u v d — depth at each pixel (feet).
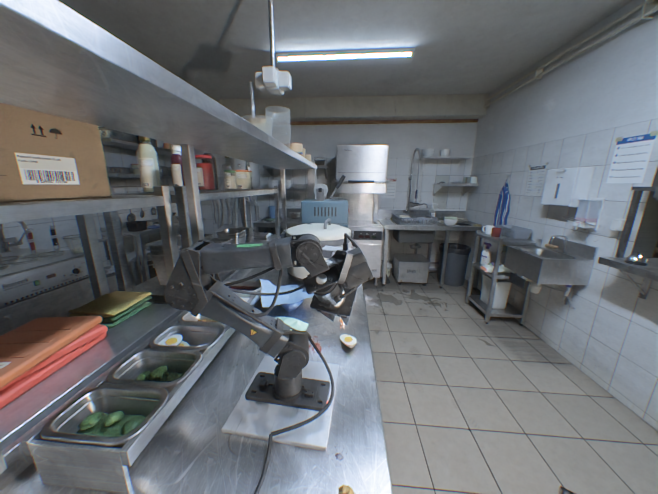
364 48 6.938
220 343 2.065
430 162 11.622
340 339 2.457
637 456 4.086
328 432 1.552
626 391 5.022
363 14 5.556
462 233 11.950
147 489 1.281
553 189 6.457
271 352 1.642
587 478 3.773
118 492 1.260
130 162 9.539
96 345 2.125
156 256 3.227
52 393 1.637
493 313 7.895
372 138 11.611
